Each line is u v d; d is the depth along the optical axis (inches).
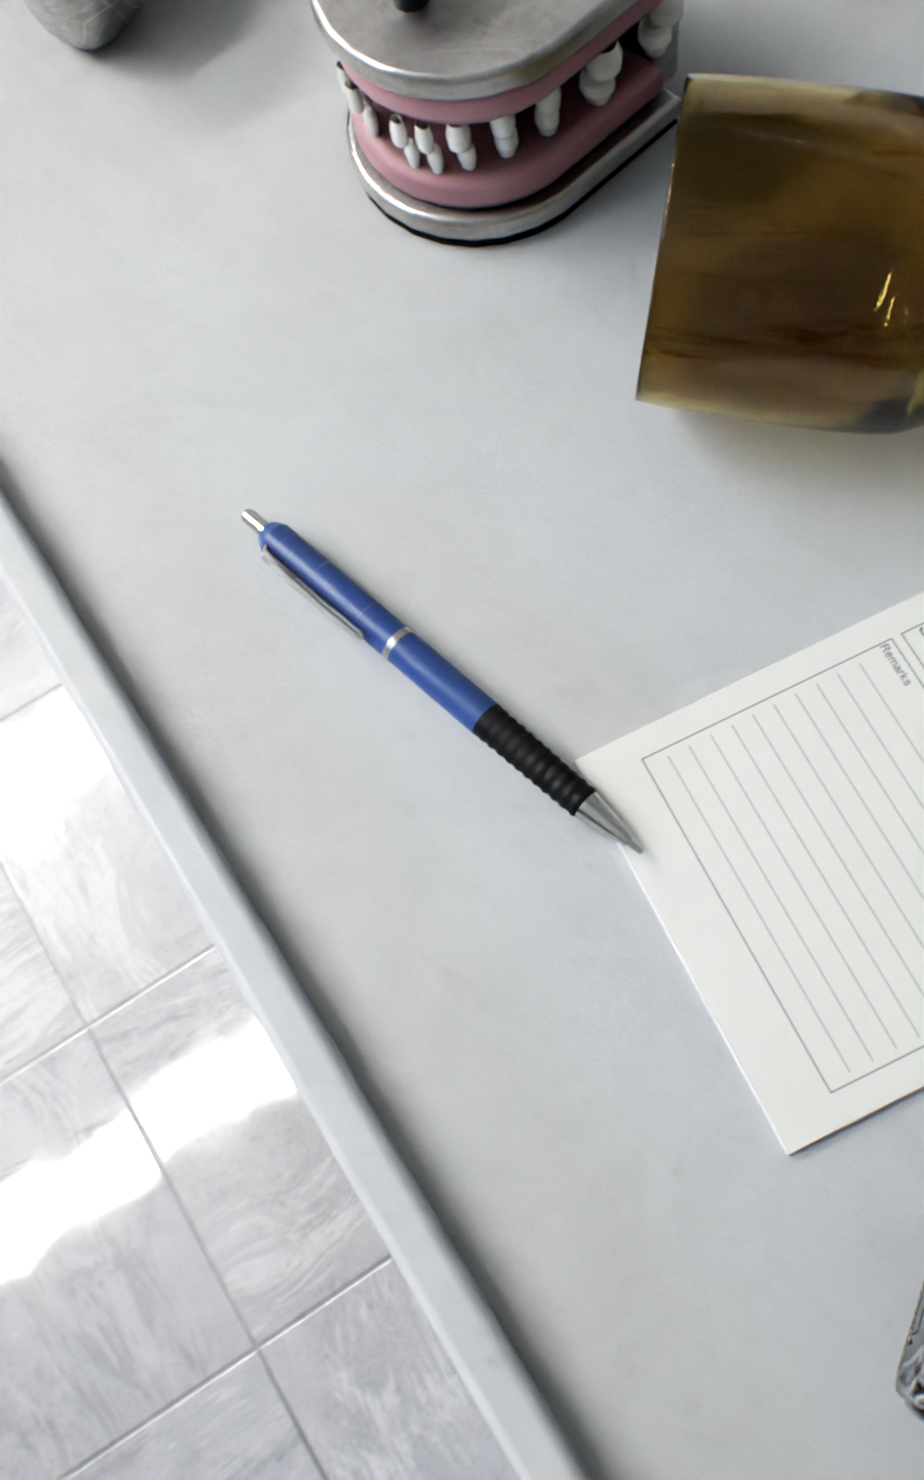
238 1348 45.30
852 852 13.50
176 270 16.70
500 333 15.95
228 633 15.06
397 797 14.25
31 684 53.89
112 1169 47.56
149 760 14.15
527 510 15.18
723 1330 12.33
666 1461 12.04
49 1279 46.60
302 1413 44.48
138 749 14.20
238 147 17.21
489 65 14.01
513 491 15.27
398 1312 45.16
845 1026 12.98
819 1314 12.29
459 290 16.20
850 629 14.25
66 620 14.77
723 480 15.05
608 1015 13.31
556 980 13.47
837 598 14.47
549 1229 12.74
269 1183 46.88
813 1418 12.03
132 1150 47.70
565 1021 13.33
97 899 50.76
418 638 14.47
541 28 14.10
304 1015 13.14
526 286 16.12
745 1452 12.00
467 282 16.23
